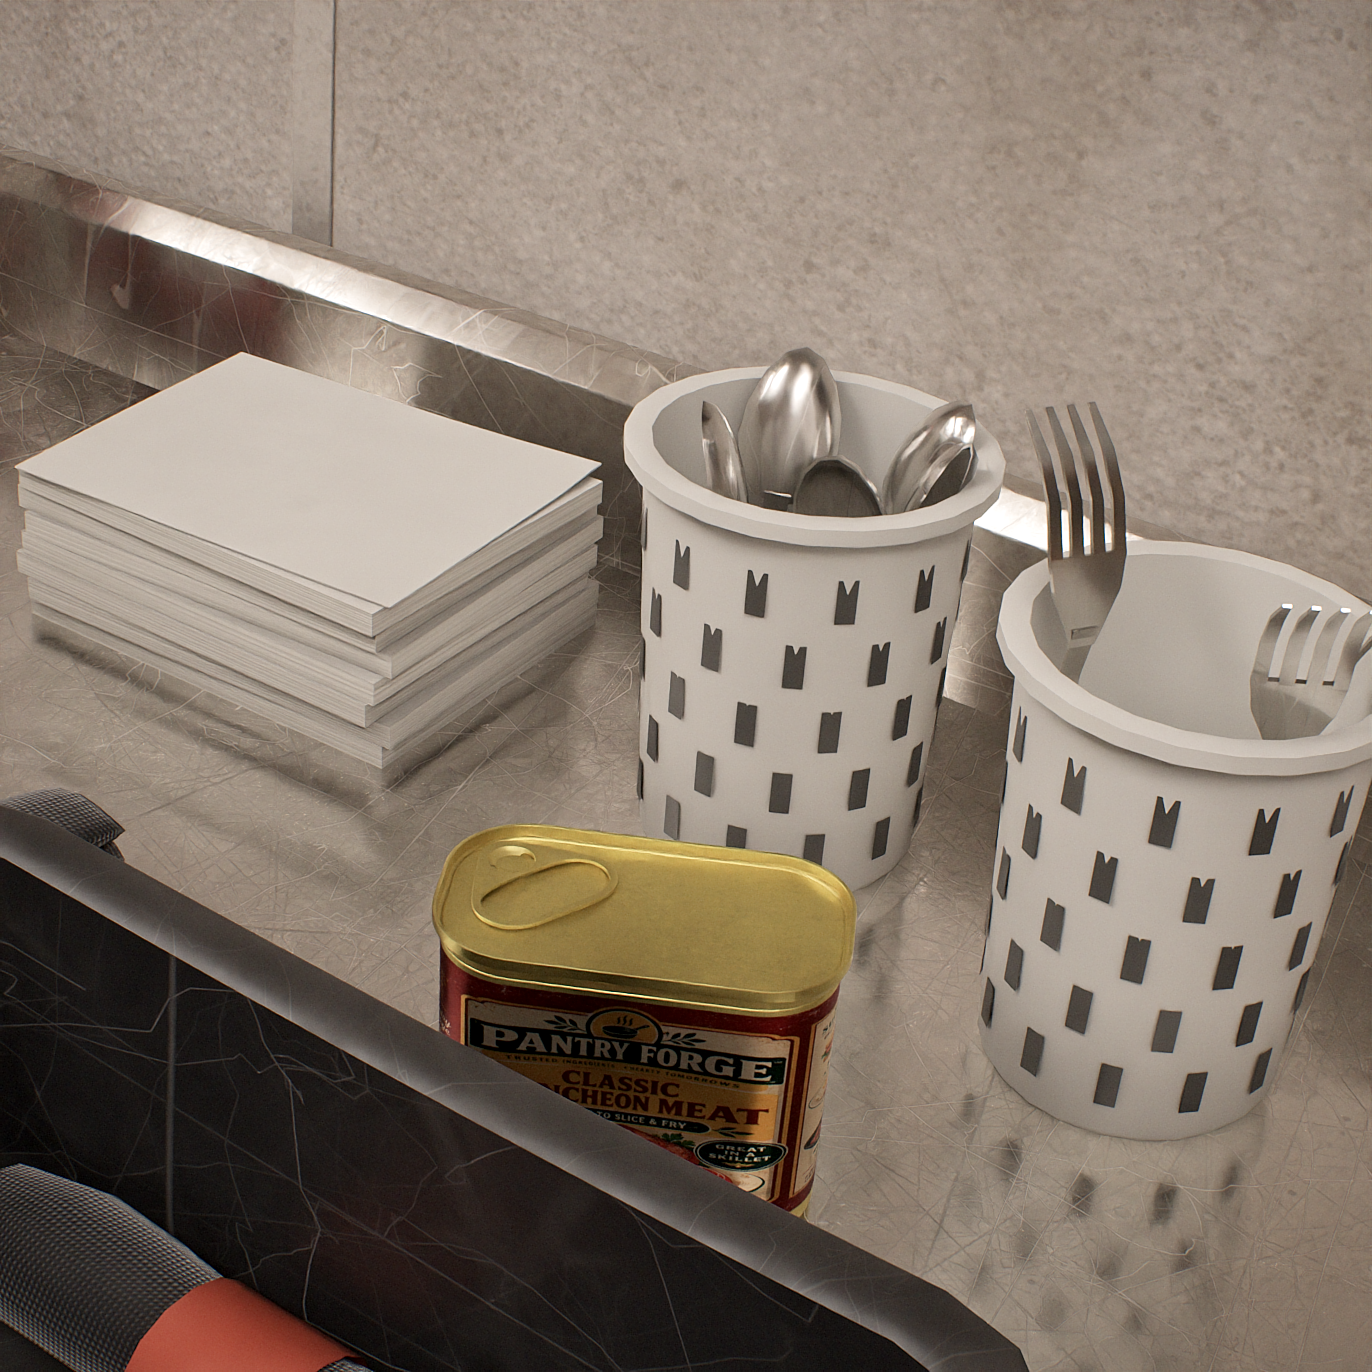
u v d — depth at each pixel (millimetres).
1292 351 756
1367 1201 622
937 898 731
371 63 927
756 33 822
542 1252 485
